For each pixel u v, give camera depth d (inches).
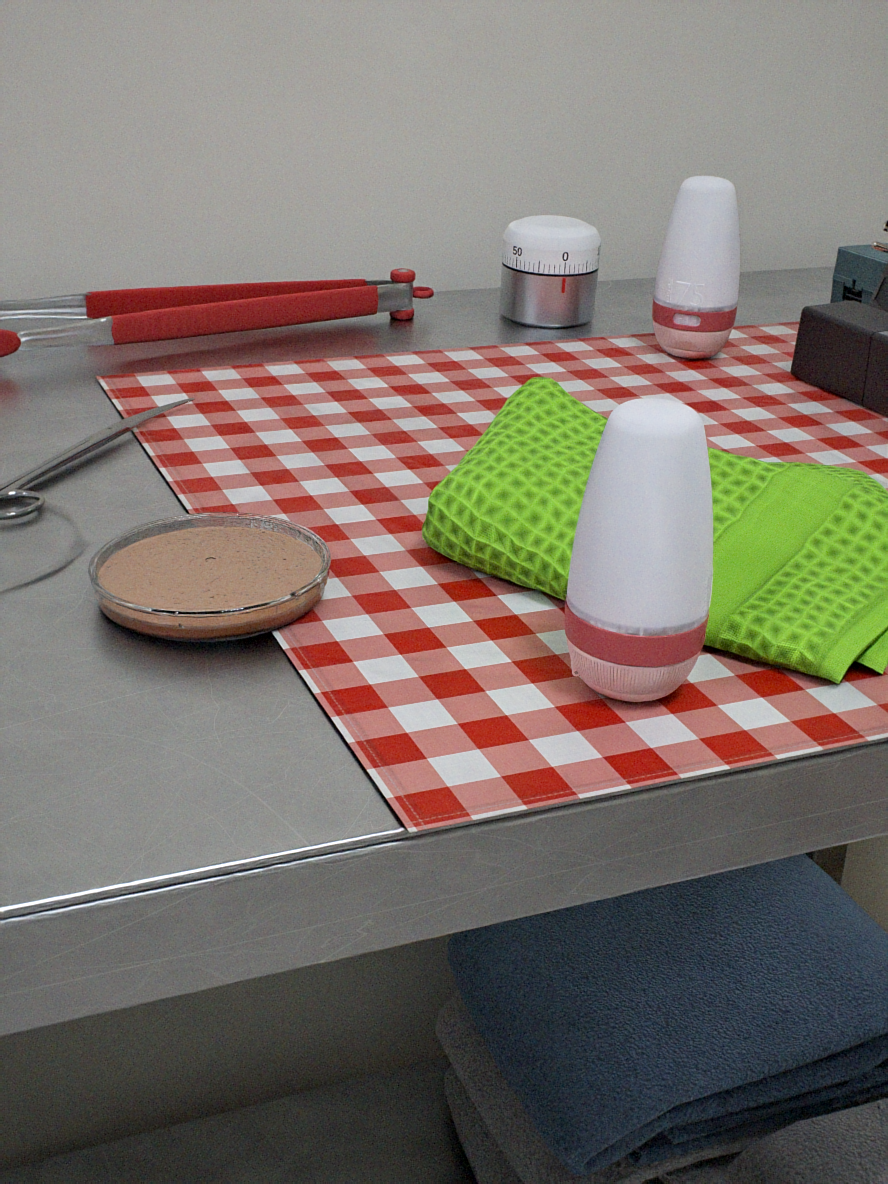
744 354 37.34
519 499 24.32
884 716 21.47
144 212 38.79
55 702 20.99
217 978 18.41
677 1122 40.54
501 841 19.27
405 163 40.92
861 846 59.01
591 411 26.34
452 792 19.26
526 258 38.26
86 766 19.57
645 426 19.79
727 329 36.30
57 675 21.67
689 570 20.34
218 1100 51.67
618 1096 40.34
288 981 50.75
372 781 19.53
